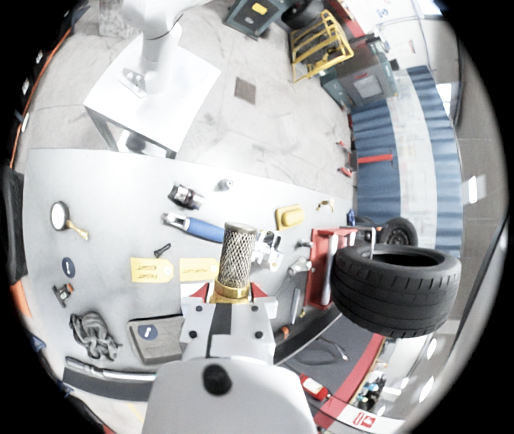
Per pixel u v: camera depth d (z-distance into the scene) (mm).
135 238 303
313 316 729
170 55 299
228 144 1402
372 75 1707
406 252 551
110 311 241
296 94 1997
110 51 615
